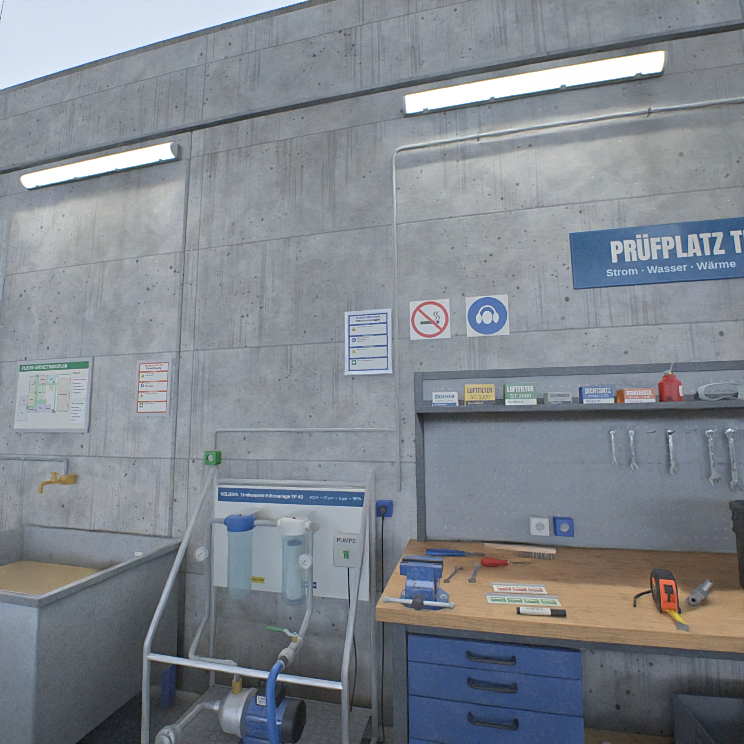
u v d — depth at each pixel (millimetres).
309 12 2407
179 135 2573
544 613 1145
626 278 1849
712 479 1630
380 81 2238
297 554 1781
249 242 2356
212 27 2656
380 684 1909
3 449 2624
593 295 1886
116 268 2567
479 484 1872
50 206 2773
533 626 1116
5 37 3304
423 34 2210
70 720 1499
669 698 1634
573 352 1879
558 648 1155
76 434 2493
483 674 1179
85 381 2511
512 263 1991
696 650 1060
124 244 2575
